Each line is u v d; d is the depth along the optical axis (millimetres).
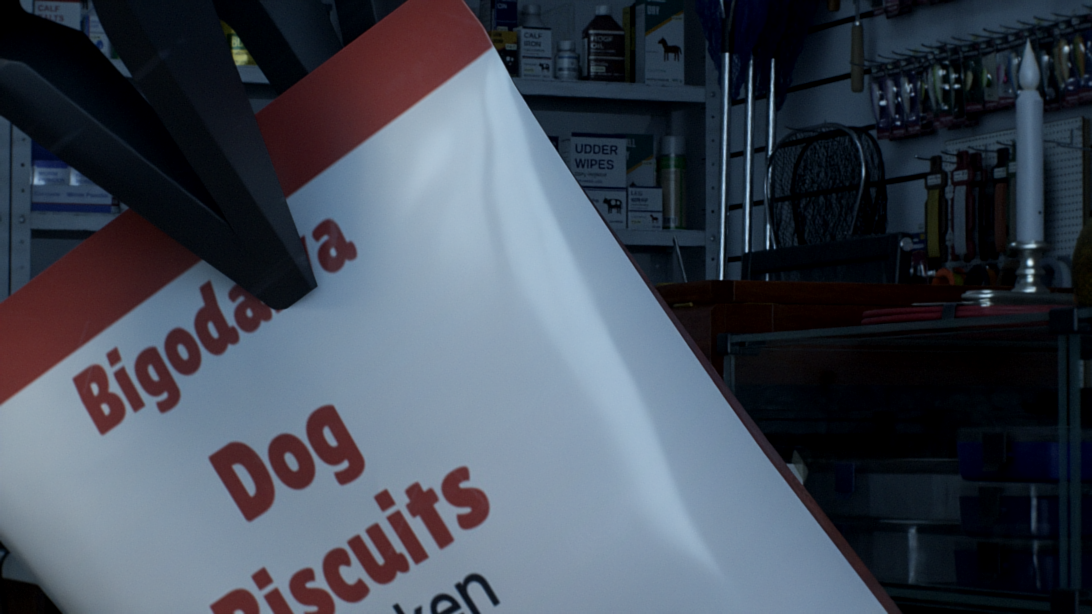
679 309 2847
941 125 5869
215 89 537
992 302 2602
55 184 6330
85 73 553
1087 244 2340
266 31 588
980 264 5769
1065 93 5461
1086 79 5384
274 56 588
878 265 4125
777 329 2798
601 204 6744
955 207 5738
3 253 6262
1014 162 5551
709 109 6814
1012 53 5593
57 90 547
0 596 5520
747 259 4486
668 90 6785
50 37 555
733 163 6818
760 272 4453
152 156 549
